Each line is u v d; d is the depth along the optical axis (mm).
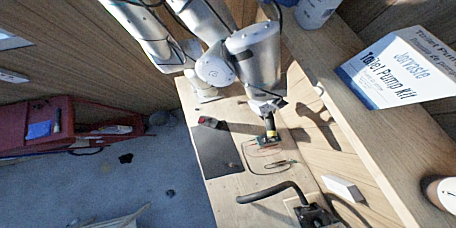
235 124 760
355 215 474
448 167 184
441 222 164
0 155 825
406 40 143
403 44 144
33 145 770
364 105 214
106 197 1429
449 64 133
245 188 657
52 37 501
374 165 188
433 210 168
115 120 1482
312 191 649
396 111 210
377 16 224
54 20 448
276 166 687
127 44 606
